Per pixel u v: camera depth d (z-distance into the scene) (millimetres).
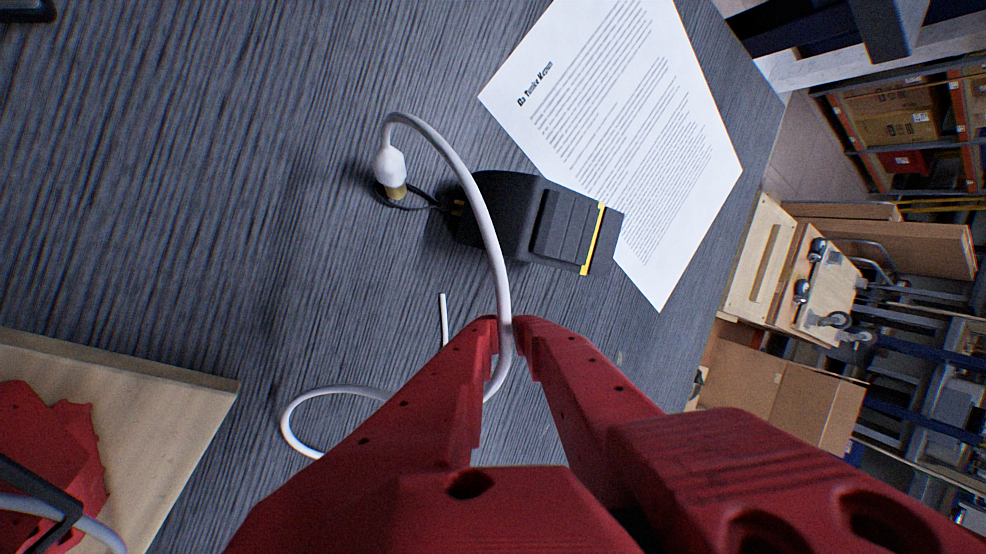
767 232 1249
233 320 181
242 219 176
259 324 188
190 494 185
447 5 208
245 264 180
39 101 136
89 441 143
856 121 2280
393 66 199
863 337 1624
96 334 156
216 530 195
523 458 310
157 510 165
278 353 195
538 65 246
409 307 230
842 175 2674
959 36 1312
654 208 341
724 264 431
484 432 282
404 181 196
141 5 145
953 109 1917
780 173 2147
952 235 1459
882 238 1675
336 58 184
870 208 1747
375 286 216
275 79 172
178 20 152
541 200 179
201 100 160
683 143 346
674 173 347
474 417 69
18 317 143
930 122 2091
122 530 160
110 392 149
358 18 186
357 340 216
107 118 146
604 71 278
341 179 195
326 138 188
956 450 1815
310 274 196
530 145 255
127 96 148
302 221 189
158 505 165
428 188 222
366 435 53
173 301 168
